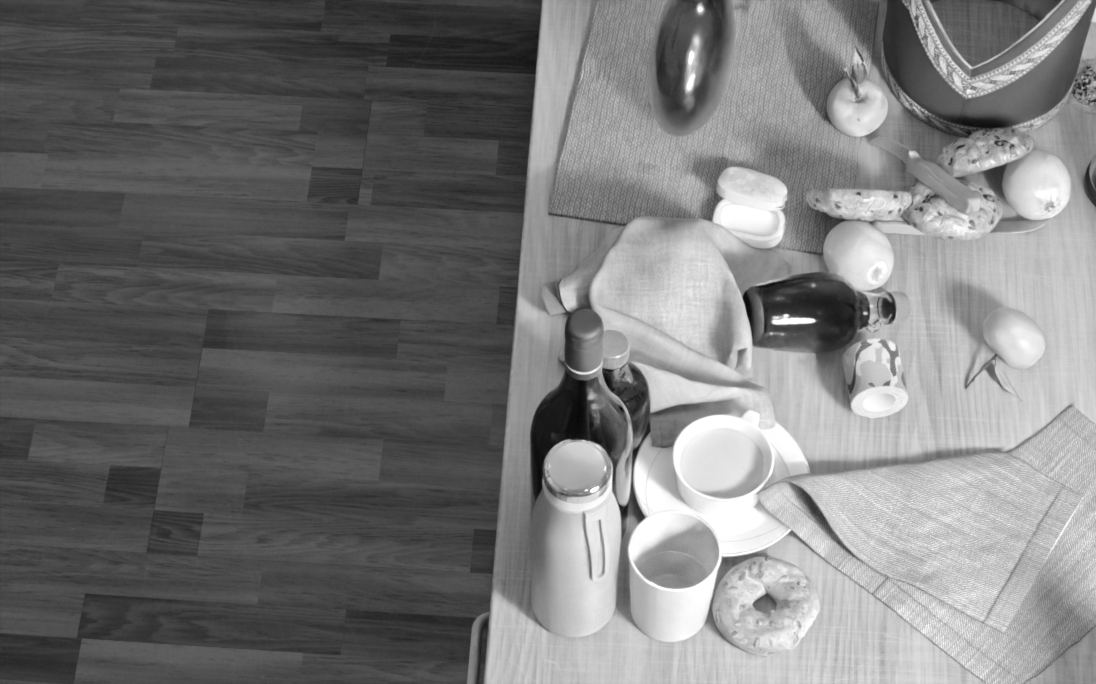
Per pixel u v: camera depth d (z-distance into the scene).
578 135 2.340
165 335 3.331
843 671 2.018
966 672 2.017
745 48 2.403
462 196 3.469
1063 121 2.357
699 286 2.173
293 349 3.318
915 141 2.342
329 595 3.101
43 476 3.201
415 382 3.288
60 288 3.376
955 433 2.152
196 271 3.393
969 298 2.236
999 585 2.059
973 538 2.085
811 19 2.426
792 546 2.086
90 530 3.155
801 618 2.017
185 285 3.379
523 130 3.538
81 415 3.256
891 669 2.019
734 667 2.020
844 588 2.063
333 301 3.364
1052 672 2.017
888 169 2.322
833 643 2.033
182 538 3.149
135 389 3.280
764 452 2.087
